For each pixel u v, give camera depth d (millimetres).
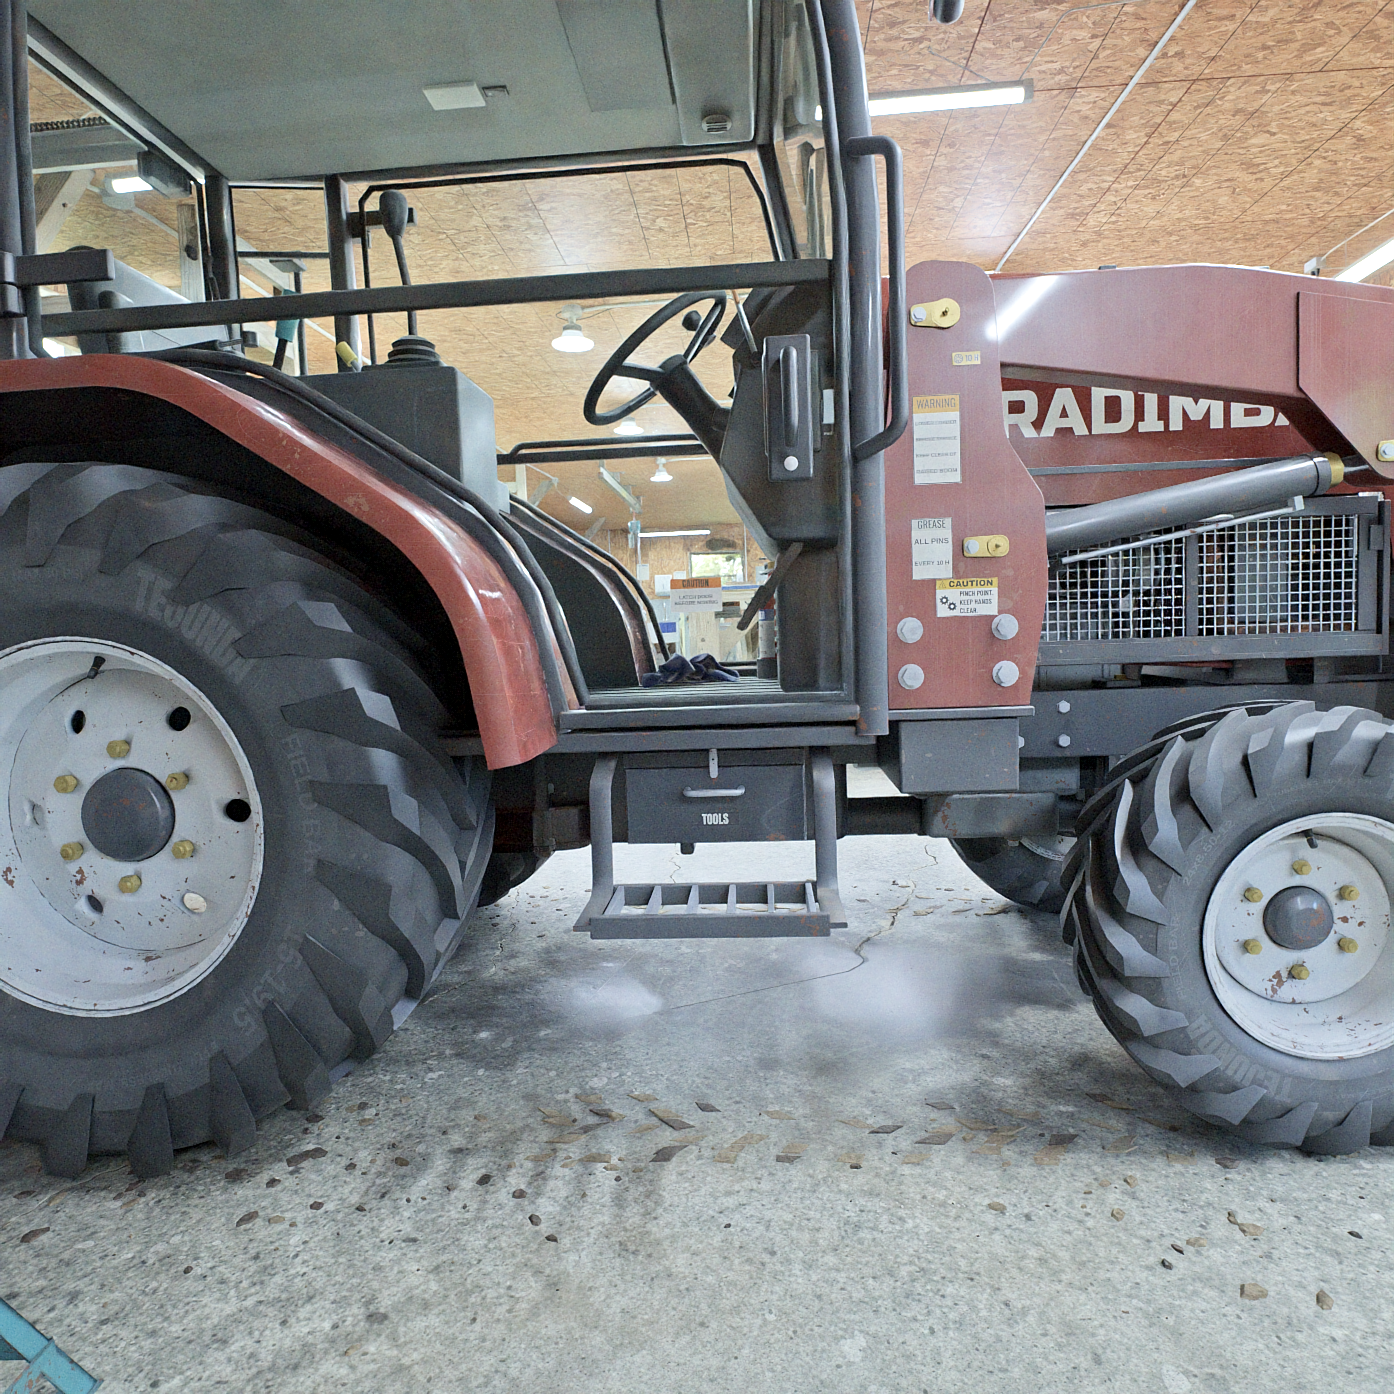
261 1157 1334
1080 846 1343
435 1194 1232
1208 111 3273
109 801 1319
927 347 1333
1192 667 1704
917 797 1735
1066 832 2190
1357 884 1281
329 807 1181
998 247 4441
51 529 1177
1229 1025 1227
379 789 1169
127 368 1100
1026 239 4356
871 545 1228
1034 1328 958
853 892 2544
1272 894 1291
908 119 3268
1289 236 4412
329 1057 1242
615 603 2192
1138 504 1356
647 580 16262
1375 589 1474
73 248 1662
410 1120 1425
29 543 1180
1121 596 1575
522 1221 1168
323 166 2283
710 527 16109
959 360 1330
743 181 3688
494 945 2220
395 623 1308
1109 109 3242
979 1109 1395
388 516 1091
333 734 1179
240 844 1352
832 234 1193
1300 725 1209
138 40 1771
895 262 1150
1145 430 1475
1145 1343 931
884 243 4349
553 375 6385
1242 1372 889
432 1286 1055
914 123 3296
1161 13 2721
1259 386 1322
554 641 1398
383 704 1173
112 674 1360
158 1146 1232
